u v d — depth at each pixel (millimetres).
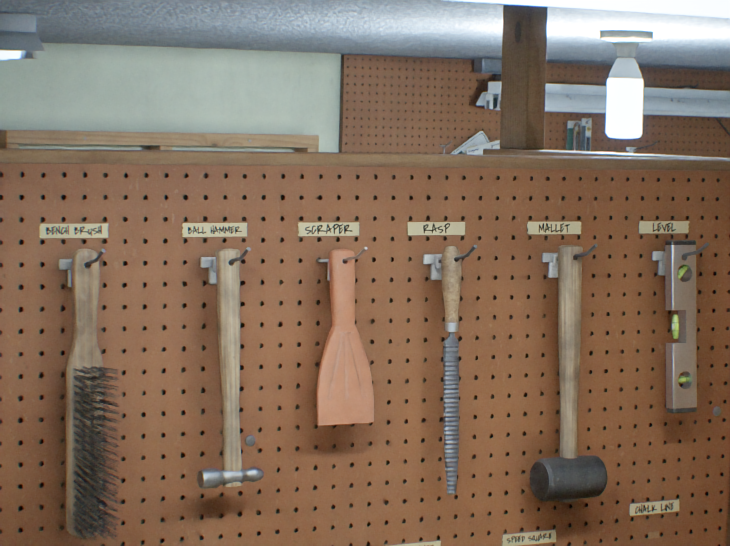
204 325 2411
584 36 4580
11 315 2285
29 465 2309
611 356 2705
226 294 2363
